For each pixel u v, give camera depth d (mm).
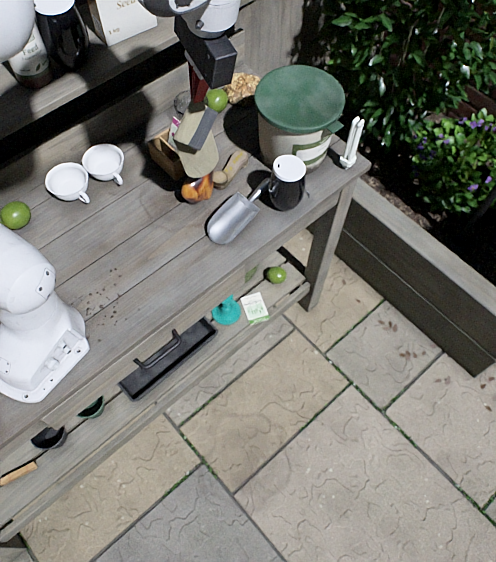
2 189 1235
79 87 1027
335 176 1335
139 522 1734
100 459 1634
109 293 1172
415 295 1943
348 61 1738
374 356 2016
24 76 992
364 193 1884
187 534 1719
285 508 1760
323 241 1642
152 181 1321
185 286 1182
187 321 1240
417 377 1985
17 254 775
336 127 1172
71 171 1295
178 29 840
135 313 1150
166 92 1387
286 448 1851
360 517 1750
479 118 1815
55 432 1629
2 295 763
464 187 1716
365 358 2012
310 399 1934
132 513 1747
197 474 1807
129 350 1126
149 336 1148
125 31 1078
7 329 993
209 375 1973
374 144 2031
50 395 1062
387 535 1725
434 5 1751
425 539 1721
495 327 1702
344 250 2142
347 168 1348
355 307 2113
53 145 1249
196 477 1802
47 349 1020
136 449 1844
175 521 1737
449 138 1726
